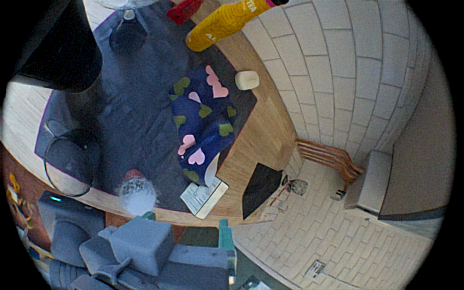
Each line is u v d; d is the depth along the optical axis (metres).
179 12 0.171
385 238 0.332
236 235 1.121
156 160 0.270
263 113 0.483
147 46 0.191
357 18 0.102
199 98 0.296
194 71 0.271
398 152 0.216
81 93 0.133
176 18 0.191
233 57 0.332
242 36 0.329
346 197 0.662
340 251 0.541
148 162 0.259
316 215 0.811
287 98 0.523
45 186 0.354
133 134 0.225
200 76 0.282
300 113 0.565
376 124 0.291
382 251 0.291
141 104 0.221
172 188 0.313
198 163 0.264
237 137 0.421
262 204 0.696
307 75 0.354
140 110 0.224
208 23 0.165
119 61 0.166
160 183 0.288
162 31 0.196
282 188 0.843
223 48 0.303
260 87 0.437
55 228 0.098
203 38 0.200
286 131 0.653
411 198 0.085
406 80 0.098
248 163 0.498
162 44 0.208
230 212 0.510
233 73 0.346
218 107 0.323
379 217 0.218
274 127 0.560
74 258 0.088
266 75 0.443
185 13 0.181
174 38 0.219
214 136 0.293
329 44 0.212
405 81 0.102
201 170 0.256
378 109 0.244
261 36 0.309
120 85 0.182
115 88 0.178
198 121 0.271
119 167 0.216
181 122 0.265
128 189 0.170
